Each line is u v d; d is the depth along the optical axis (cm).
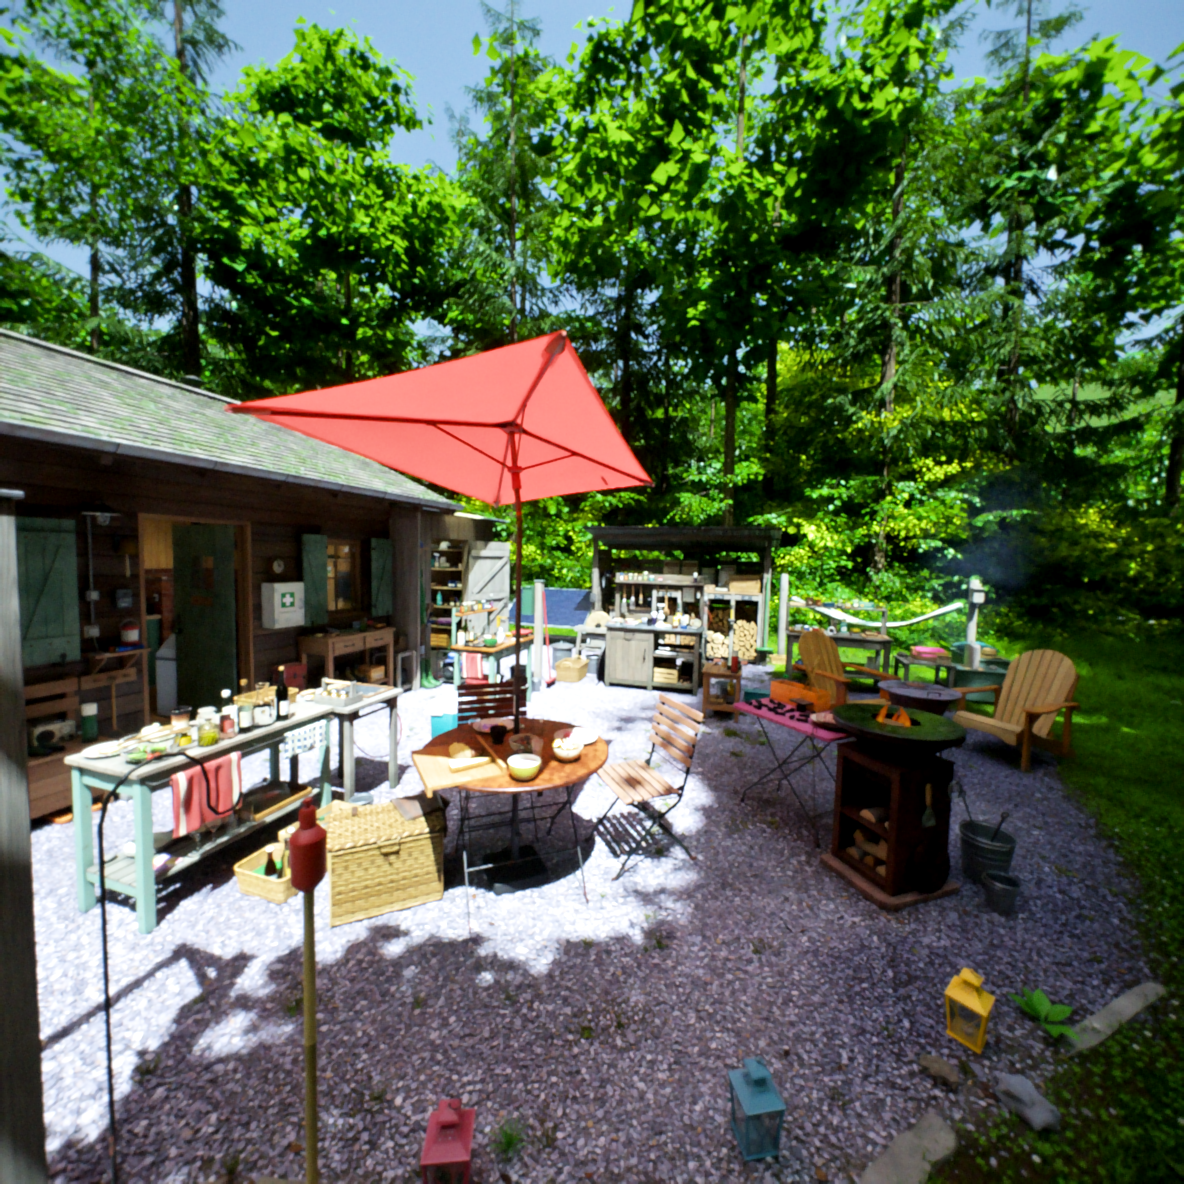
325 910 247.9
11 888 114.4
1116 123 1276.6
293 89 1314.0
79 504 354.5
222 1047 179.2
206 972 210.2
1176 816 358.8
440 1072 171.9
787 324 1070.8
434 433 244.6
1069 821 353.1
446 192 1331.9
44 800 312.2
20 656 114.2
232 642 479.7
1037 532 1388.8
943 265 1325.9
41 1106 121.0
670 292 1285.0
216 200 1265.3
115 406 377.0
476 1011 194.9
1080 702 668.1
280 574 504.3
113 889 260.0
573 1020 192.4
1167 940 239.1
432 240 1419.5
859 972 218.8
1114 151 1409.5
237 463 365.2
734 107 1475.2
